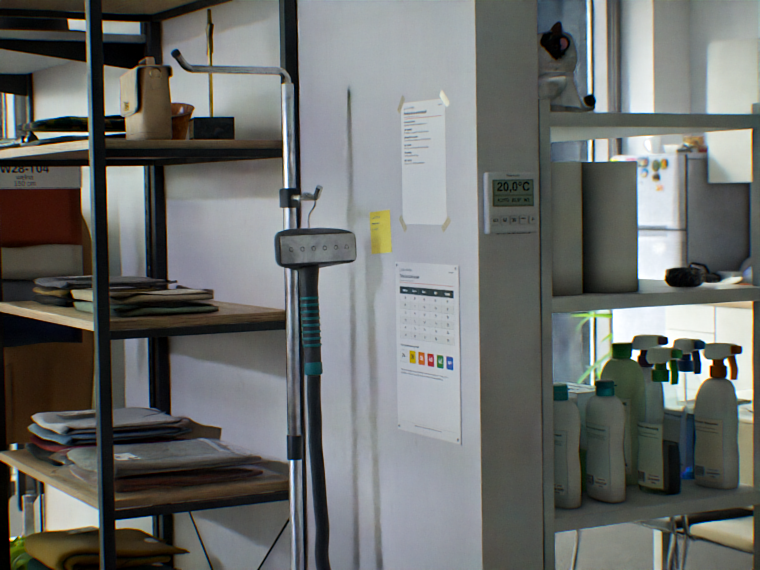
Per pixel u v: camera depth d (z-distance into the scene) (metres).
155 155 2.980
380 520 2.891
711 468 2.893
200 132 3.082
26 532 4.416
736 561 6.249
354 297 2.945
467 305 2.596
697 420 2.918
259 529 3.370
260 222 3.301
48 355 3.959
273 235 3.248
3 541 3.617
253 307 3.274
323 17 3.009
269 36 3.225
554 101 3.104
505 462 2.603
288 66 3.102
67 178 3.791
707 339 8.156
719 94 8.444
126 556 3.441
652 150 8.868
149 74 3.066
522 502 2.622
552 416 2.644
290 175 2.870
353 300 2.949
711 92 8.500
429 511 2.733
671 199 8.534
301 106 3.109
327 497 3.078
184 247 3.681
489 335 2.578
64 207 3.789
